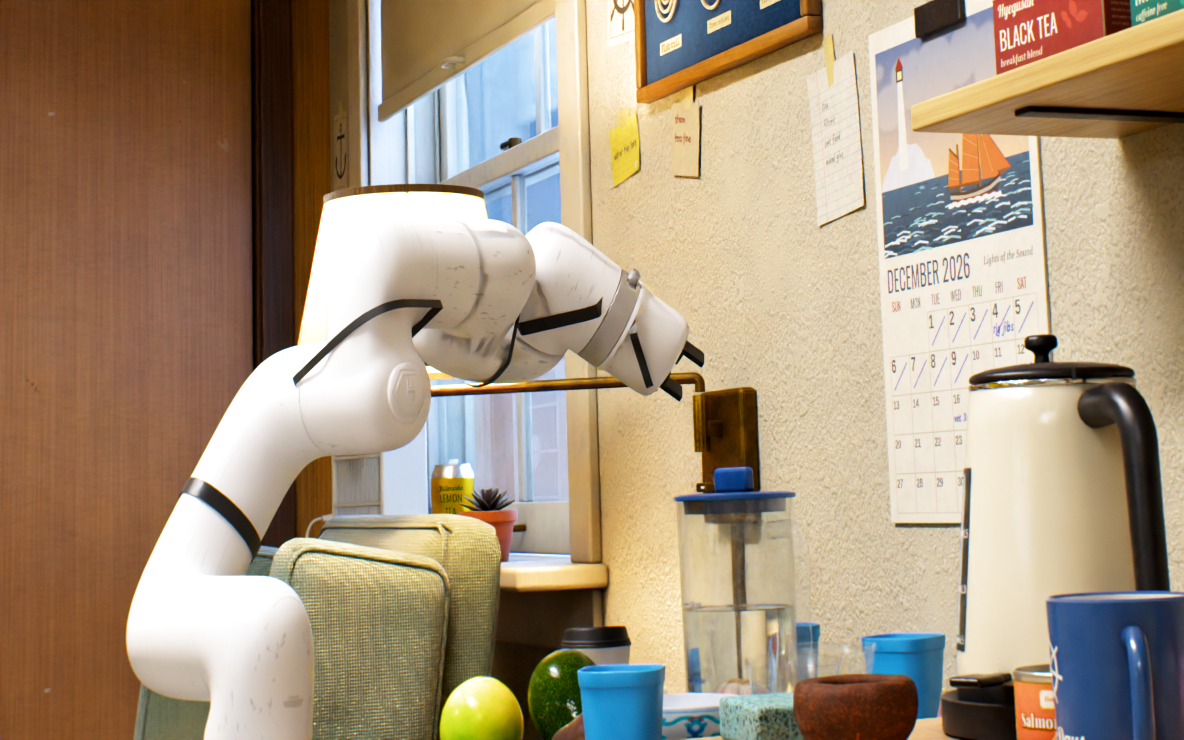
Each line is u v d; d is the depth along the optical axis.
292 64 4.019
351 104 3.830
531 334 1.821
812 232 2.211
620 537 2.666
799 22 2.205
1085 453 1.435
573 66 2.812
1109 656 1.117
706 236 2.452
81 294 3.832
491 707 1.856
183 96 3.953
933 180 1.981
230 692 1.500
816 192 2.201
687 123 2.500
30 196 3.822
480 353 1.760
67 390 3.799
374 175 3.764
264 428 1.679
